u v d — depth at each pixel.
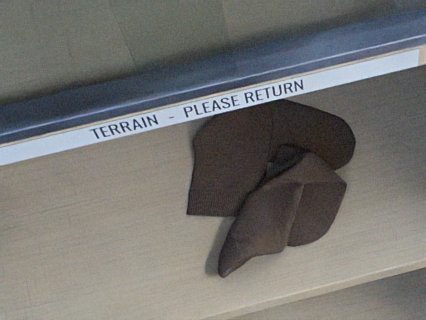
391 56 0.549
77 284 0.878
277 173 0.912
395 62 0.556
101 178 0.926
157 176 0.926
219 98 0.540
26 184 0.925
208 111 0.549
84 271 0.883
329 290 0.888
